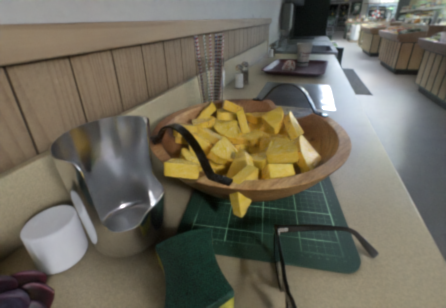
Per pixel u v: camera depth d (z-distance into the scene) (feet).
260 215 1.136
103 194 1.102
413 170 7.060
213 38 2.958
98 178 1.069
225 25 3.175
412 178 6.719
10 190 0.962
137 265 0.934
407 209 1.161
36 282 0.675
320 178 0.939
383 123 10.169
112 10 1.452
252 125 1.698
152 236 0.963
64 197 1.195
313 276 0.875
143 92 1.791
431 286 0.831
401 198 1.232
